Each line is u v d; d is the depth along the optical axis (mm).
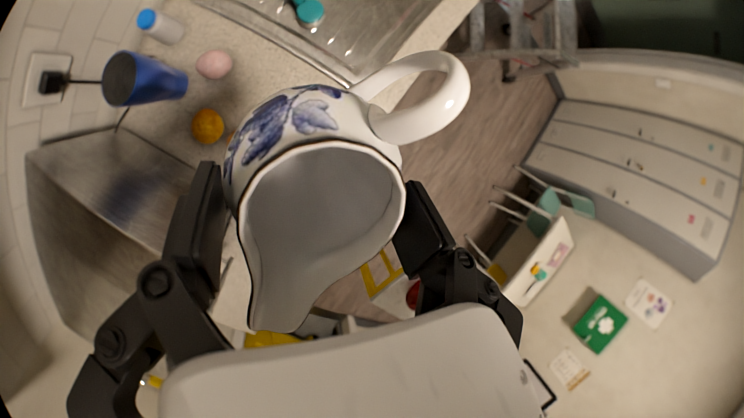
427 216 91
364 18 351
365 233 111
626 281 946
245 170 63
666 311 589
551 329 1300
